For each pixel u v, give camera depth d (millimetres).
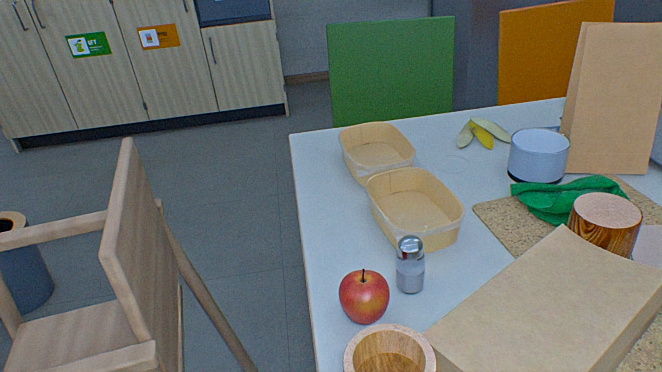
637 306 494
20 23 2403
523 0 1929
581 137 820
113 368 567
